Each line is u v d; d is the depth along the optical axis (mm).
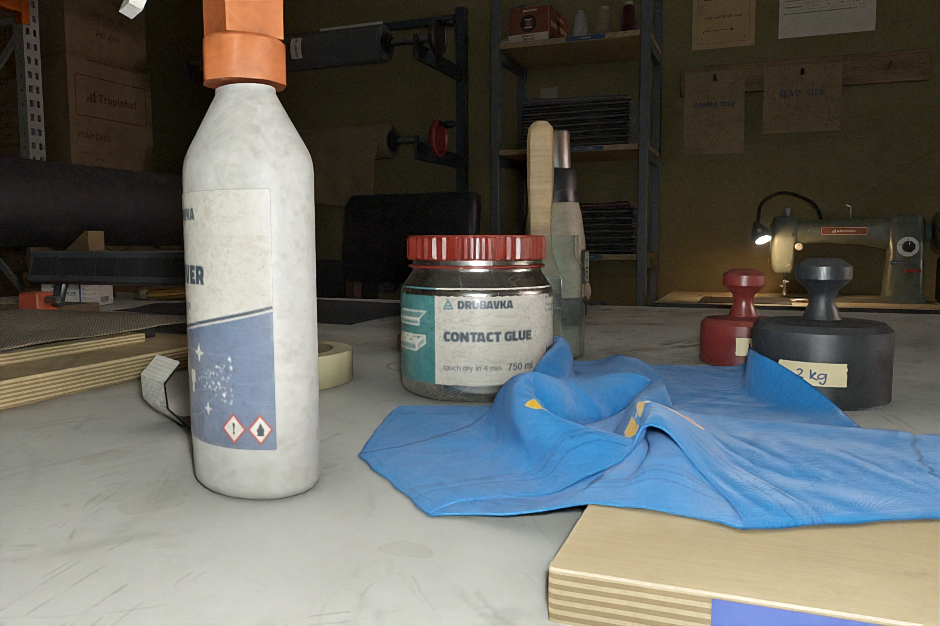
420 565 238
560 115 2565
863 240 2258
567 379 411
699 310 1113
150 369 416
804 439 322
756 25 2601
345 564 239
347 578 229
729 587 190
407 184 3130
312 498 301
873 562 204
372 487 314
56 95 2755
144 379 416
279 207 286
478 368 469
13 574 232
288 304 291
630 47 2562
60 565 239
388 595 218
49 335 580
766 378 472
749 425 345
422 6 3036
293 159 289
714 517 234
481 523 274
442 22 2551
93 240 1395
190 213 300
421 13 3040
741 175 2662
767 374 472
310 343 303
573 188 918
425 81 3060
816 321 472
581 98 2529
